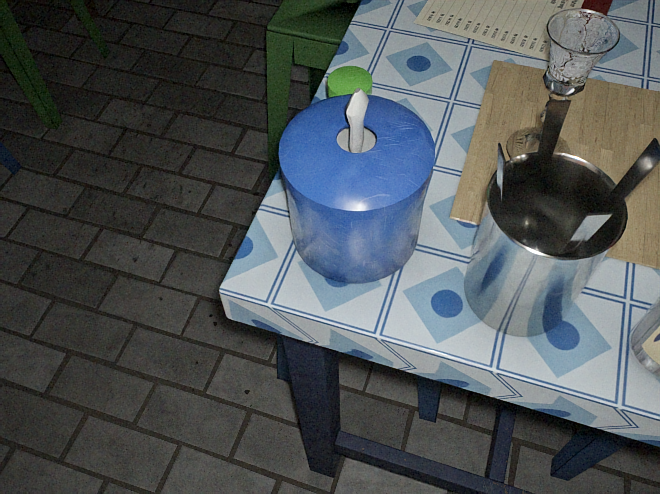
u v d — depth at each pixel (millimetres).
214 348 1333
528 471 1176
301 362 732
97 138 1683
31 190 1586
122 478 1185
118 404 1268
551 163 470
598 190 461
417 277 558
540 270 432
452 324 532
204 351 1328
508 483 1165
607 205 444
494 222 437
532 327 504
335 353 773
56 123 1696
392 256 530
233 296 555
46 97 1642
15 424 1249
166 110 1738
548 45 728
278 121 1412
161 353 1328
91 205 1555
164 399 1270
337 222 478
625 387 497
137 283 1425
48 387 1292
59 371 1312
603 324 528
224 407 1259
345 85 578
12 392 1286
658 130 646
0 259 1471
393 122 491
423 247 576
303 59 1253
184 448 1213
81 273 1445
